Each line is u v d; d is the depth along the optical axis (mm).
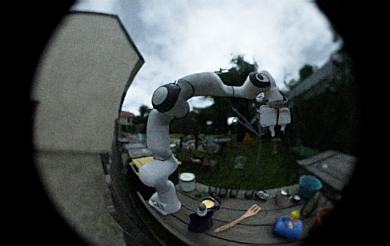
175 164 334
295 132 1196
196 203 272
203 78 243
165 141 286
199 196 327
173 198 230
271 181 646
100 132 1341
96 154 954
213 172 1758
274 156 1575
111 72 1567
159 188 204
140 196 179
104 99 1532
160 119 285
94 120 1124
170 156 305
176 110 269
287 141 1696
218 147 2052
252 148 3319
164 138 284
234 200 245
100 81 1181
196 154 3645
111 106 1881
